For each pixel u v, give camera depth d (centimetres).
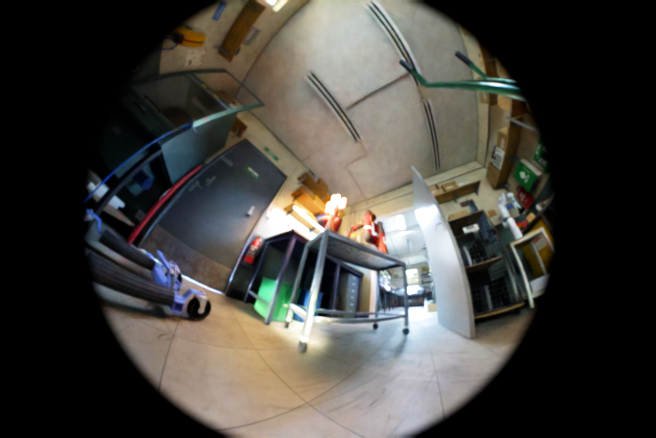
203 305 32.6
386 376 19.8
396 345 47.5
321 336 66.0
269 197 176.0
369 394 12.6
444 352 22.5
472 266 62.7
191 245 81.2
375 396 11.3
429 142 152.9
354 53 80.7
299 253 147.2
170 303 18.5
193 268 76.5
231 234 119.2
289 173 220.2
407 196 227.1
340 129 187.1
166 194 61.7
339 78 116.8
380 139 183.3
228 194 126.4
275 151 204.9
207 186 106.2
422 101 102.9
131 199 34.3
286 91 141.8
